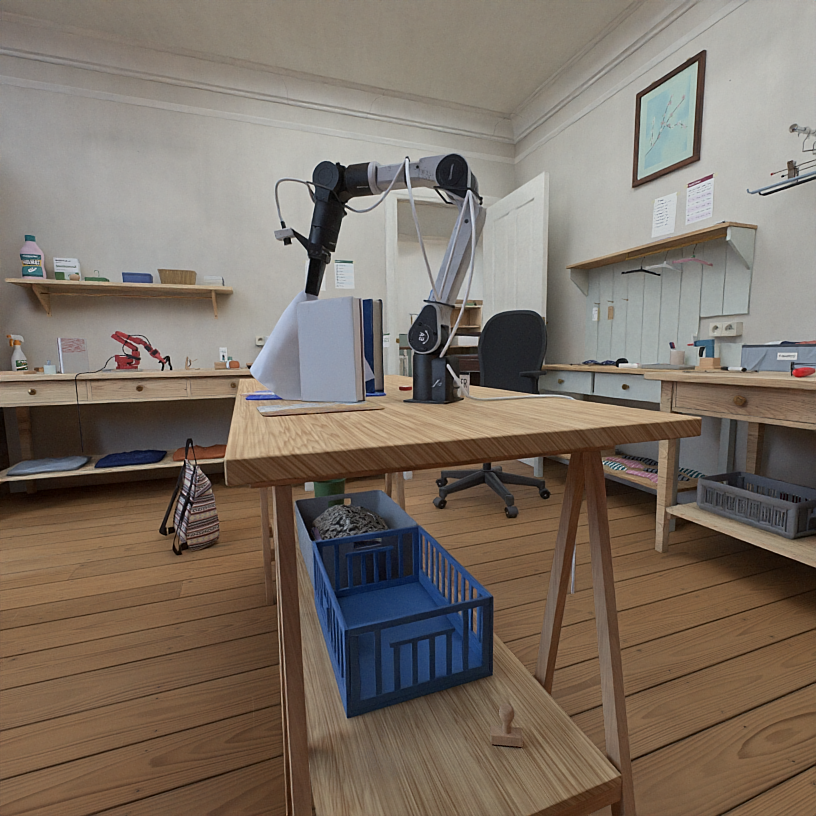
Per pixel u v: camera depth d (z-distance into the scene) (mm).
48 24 2568
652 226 2601
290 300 3327
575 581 1677
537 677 921
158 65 2852
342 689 834
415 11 2522
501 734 746
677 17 2385
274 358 914
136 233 2944
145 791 889
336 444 474
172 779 913
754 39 2048
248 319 3239
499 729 756
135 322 2996
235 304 3199
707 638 1338
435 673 908
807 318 1913
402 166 819
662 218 2537
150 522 2315
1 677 1209
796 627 1386
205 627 1420
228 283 3168
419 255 7503
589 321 3094
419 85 3222
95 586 1680
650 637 1346
